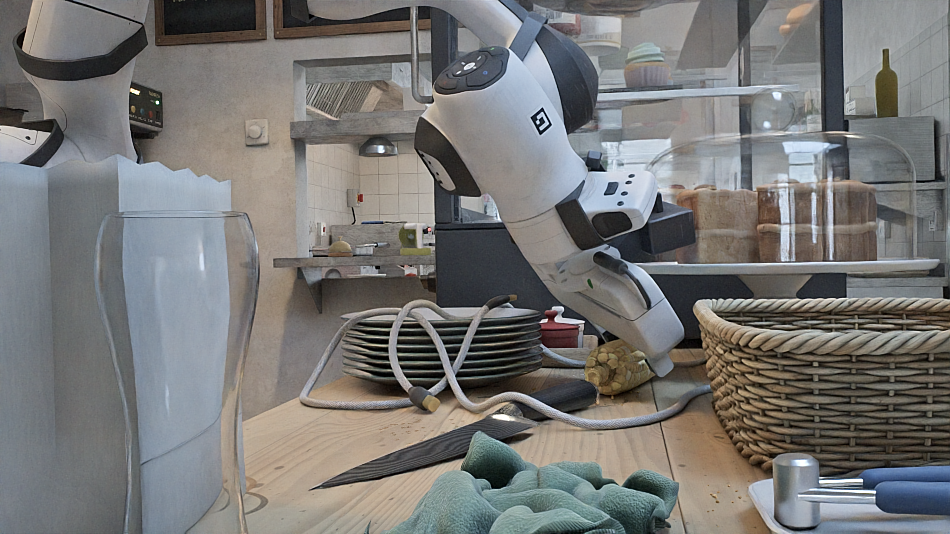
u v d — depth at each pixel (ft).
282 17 10.229
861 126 13.103
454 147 2.620
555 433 2.147
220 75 10.408
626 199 2.510
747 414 1.760
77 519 1.236
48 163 3.079
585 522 1.085
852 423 1.603
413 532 1.177
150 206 1.279
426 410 2.468
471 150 2.497
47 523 1.247
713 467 1.778
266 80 10.321
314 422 2.352
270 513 1.515
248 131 10.307
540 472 1.381
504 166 2.478
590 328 3.999
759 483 1.473
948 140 12.630
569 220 2.520
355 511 1.518
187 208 1.400
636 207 2.473
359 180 22.822
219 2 10.360
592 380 2.585
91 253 1.240
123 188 1.214
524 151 2.458
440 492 1.230
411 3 3.007
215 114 10.425
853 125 13.120
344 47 10.170
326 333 10.253
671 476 1.716
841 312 2.573
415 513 1.221
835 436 1.620
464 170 2.642
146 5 3.242
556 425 2.247
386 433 2.187
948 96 12.610
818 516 1.305
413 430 2.218
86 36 3.079
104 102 3.196
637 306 2.483
